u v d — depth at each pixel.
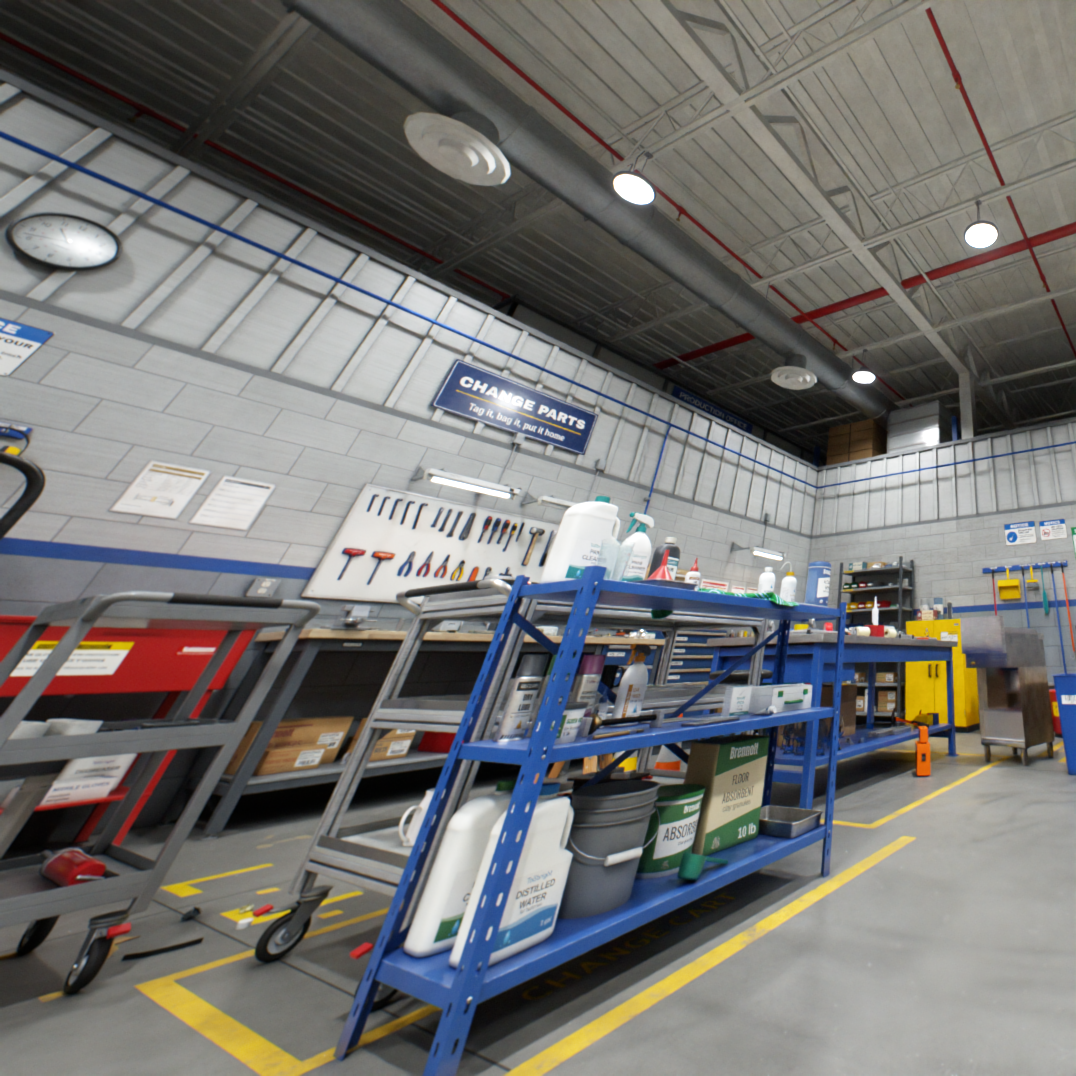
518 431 4.613
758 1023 1.102
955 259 7.428
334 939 1.481
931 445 7.788
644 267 7.467
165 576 2.842
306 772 2.734
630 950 1.395
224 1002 1.206
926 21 4.621
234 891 1.822
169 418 2.974
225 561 3.032
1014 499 6.815
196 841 2.377
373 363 3.856
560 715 1.226
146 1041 1.083
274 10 4.493
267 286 3.445
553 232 6.837
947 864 1.942
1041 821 2.434
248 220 3.454
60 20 4.526
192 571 2.924
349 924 1.566
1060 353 9.765
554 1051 1.032
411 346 4.085
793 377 6.820
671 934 1.474
